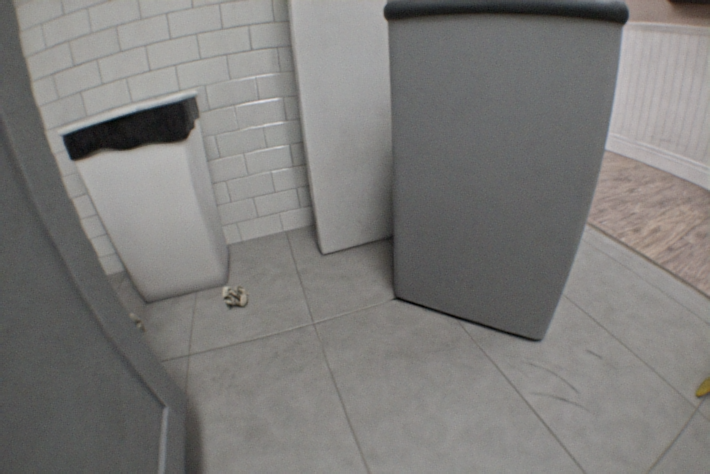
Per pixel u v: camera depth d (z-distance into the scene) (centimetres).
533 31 34.7
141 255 69.3
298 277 85.2
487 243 54.8
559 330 61.4
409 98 49.4
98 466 18.1
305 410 50.7
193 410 49.6
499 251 54.2
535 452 40.0
